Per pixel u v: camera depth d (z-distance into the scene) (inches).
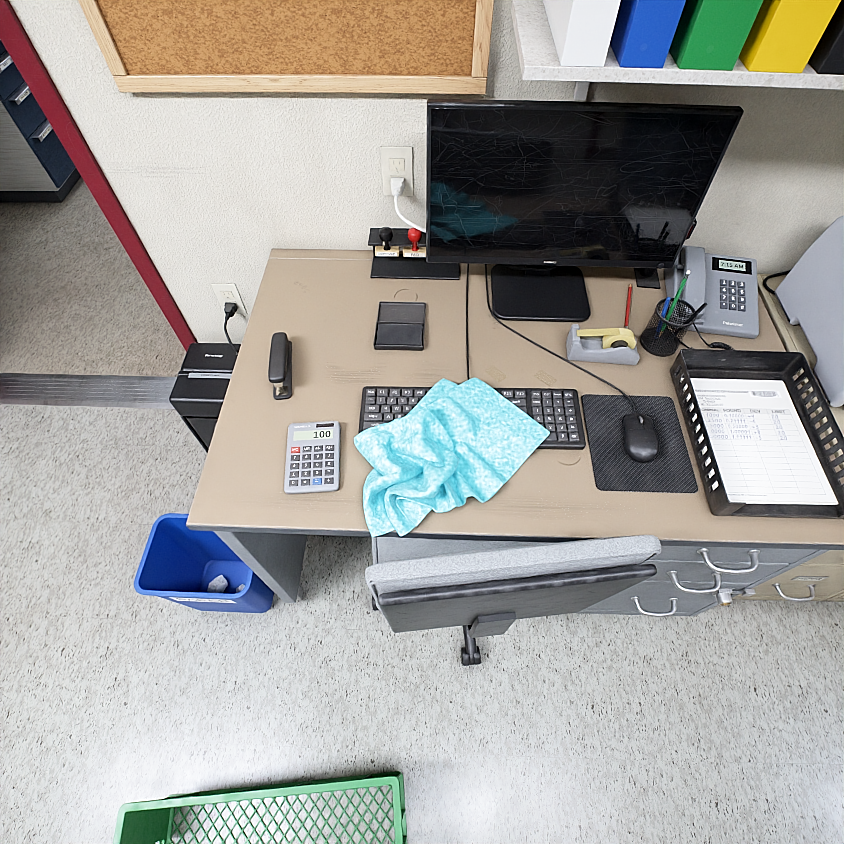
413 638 57.83
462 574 27.16
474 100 33.13
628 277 48.28
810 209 45.01
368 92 37.43
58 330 84.39
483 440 37.33
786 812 48.70
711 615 59.04
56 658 56.58
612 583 28.39
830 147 40.27
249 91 37.60
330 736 52.53
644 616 59.04
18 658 56.55
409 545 44.95
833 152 40.60
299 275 48.52
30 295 89.12
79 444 72.11
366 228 48.59
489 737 52.45
